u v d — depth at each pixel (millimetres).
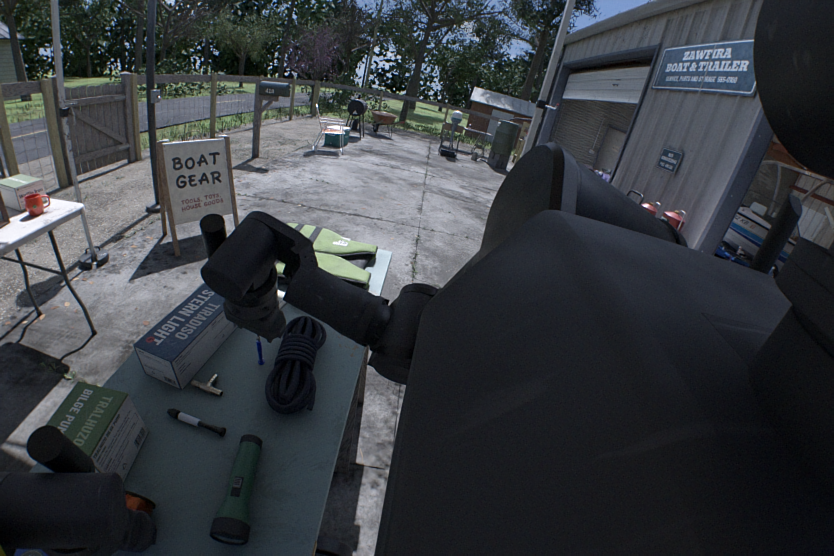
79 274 1785
